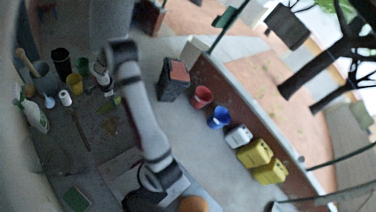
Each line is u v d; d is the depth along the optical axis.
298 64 7.318
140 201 0.216
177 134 1.592
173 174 0.301
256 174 1.718
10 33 0.053
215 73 1.858
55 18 1.443
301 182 1.597
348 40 2.325
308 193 1.569
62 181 0.348
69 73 0.528
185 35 3.062
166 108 1.716
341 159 1.181
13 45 0.671
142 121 0.258
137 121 0.255
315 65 3.107
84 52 1.486
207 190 1.367
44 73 0.440
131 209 0.213
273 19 1.201
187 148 1.553
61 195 0.318
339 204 2.551
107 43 0.214
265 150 1.626
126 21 1.422
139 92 0.256
